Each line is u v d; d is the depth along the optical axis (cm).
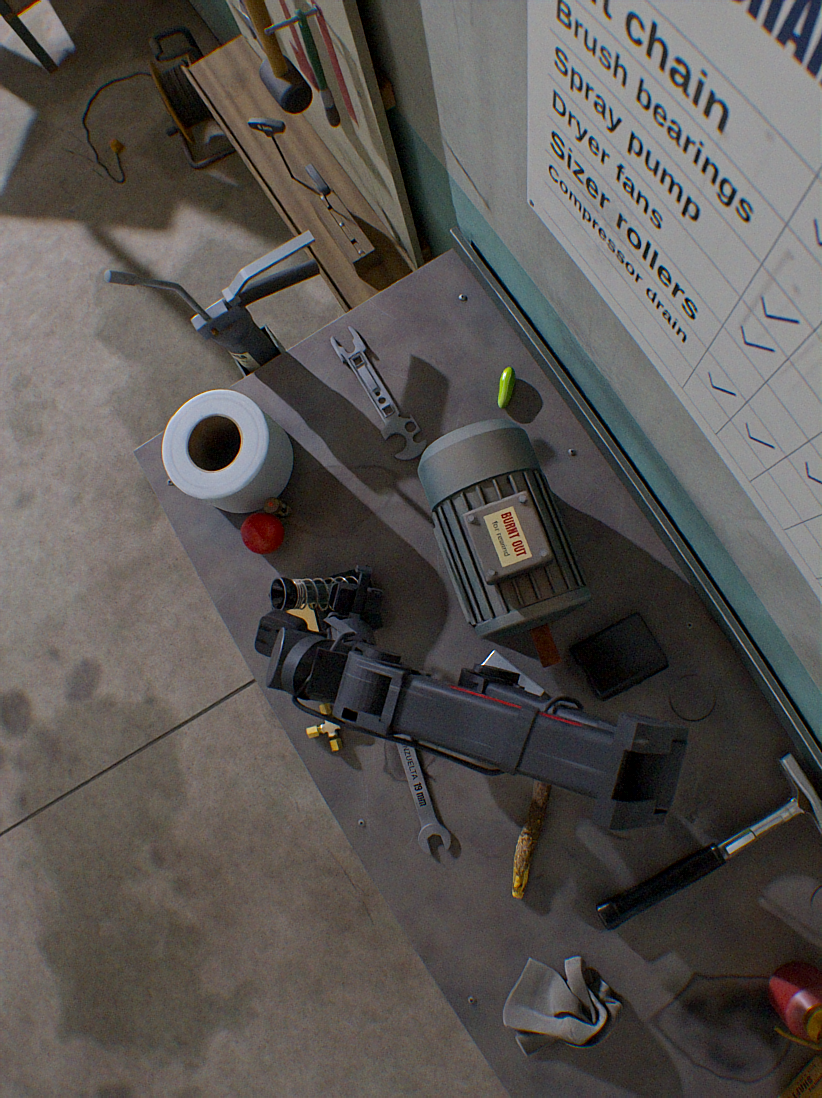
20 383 212.2
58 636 198.3
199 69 142.8
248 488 91.6
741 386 51.2
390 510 98.6
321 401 102.2
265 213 209.6
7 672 198.8
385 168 101.1
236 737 187.7
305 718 95.9
